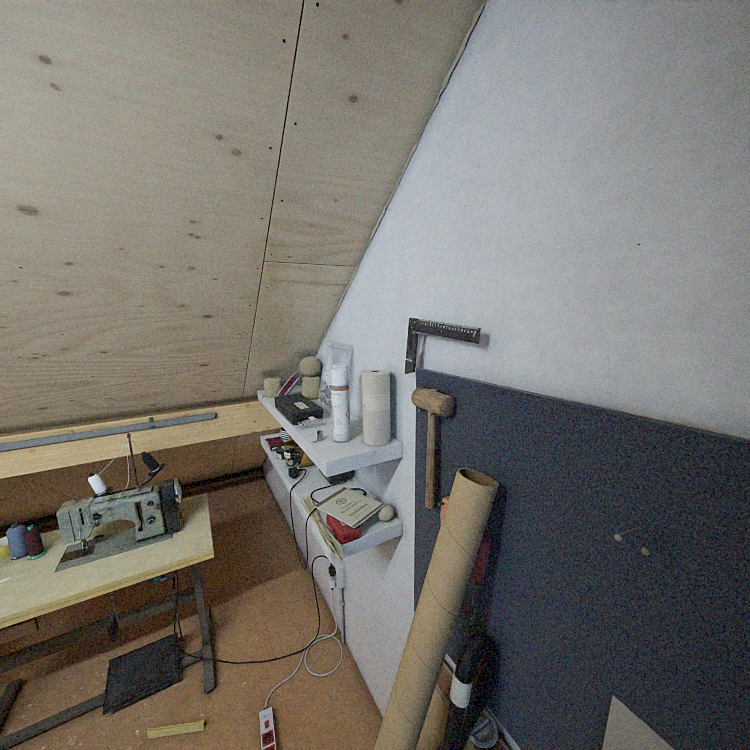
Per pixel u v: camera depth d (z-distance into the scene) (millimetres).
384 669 1402
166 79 591
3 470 1446
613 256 492
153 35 538
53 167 656
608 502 492
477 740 795
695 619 417
